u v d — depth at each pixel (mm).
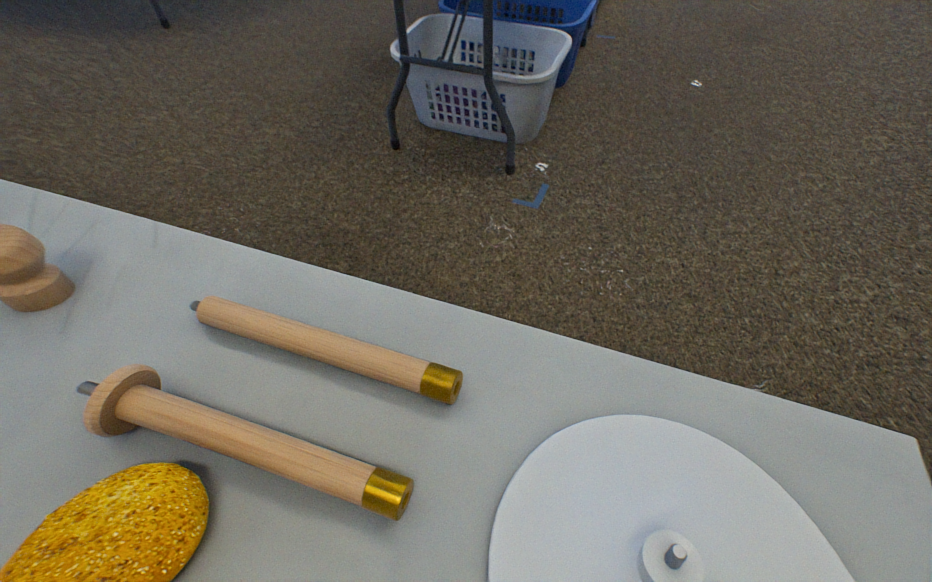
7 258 384
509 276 1463
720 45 2413
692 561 266
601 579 277
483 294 1418
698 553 268
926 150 1821
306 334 370
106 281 437
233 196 1714
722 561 283
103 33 2485
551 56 1950
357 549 296
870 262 1485
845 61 2259
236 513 311
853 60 2259
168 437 343
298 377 372
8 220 486
